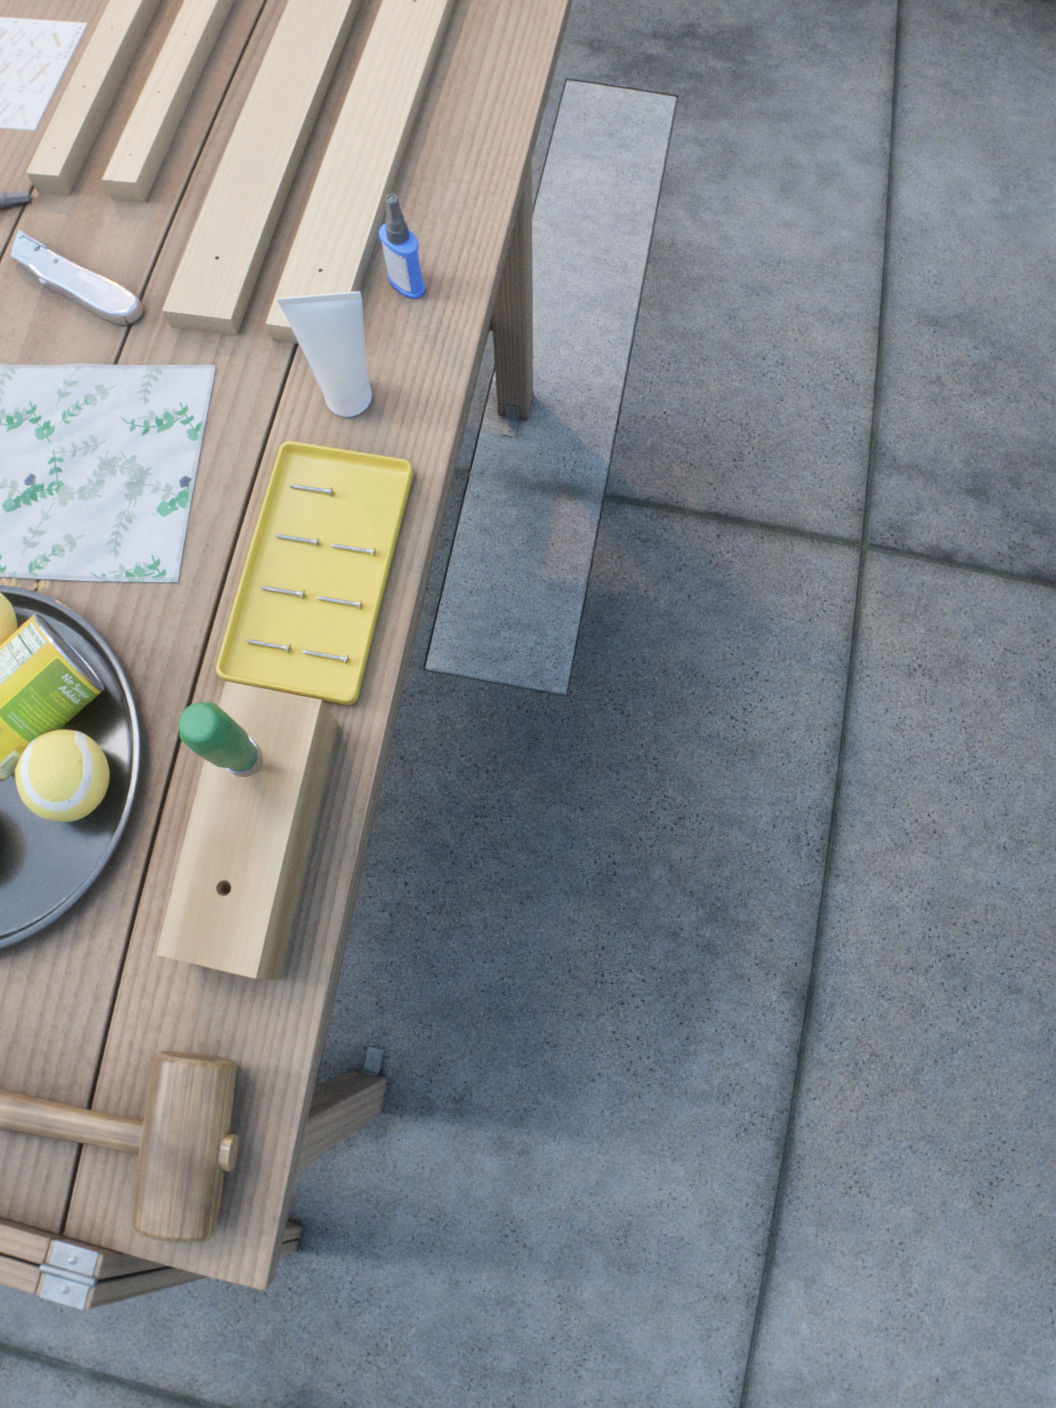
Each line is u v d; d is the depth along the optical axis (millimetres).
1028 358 1766
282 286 878
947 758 1570
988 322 1785
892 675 1606
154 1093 674
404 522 843
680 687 1599
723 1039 1459
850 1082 1442
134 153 916
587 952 1492
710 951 1493
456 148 949
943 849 1533
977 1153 1413
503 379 1615
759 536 1667
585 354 1755
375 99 937
